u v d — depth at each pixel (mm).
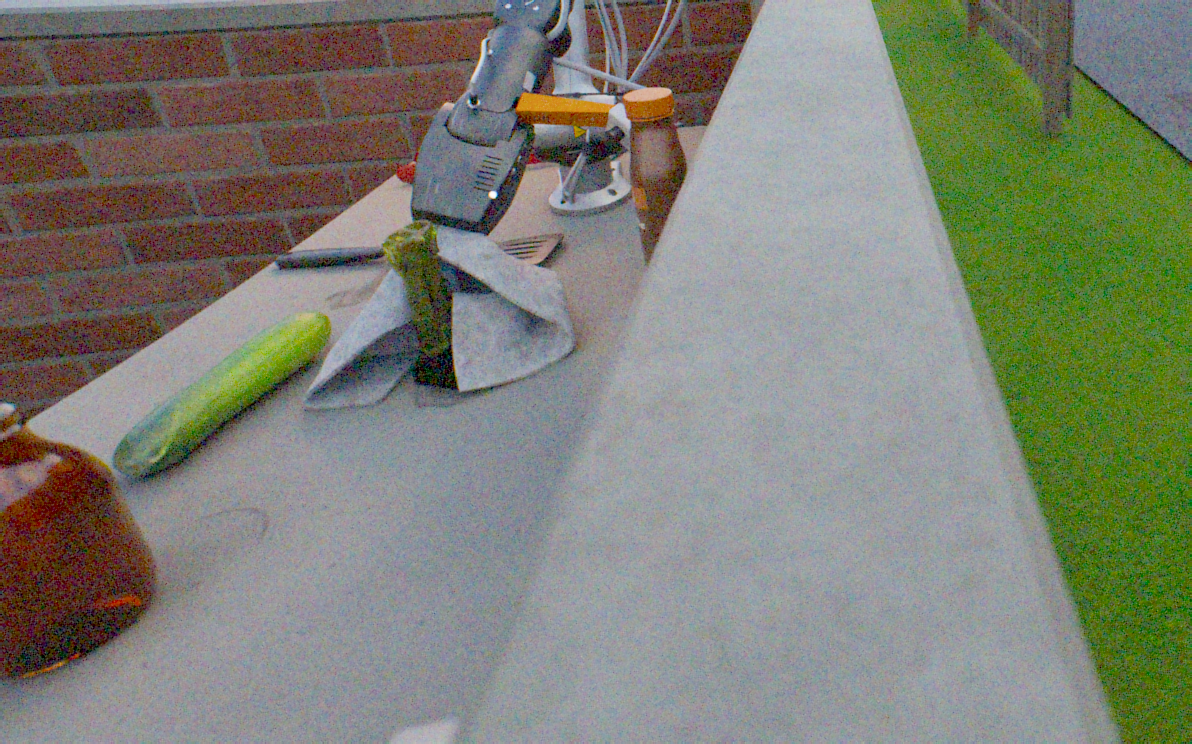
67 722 367
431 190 631
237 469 519
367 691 373
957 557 181
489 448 546
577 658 153
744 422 229
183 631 406
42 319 1200
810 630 161
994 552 182
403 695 371
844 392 243
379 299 596
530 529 475
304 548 455
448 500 496
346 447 541
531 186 1033
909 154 447
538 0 765
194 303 1239
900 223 361
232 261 1230
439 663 387
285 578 435
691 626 161
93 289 1200
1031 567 178
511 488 509
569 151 980
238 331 685
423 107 1222
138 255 1195
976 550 183
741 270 319
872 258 329
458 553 454
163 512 484
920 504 198
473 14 1198
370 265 812
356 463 526
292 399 592
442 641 398
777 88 580
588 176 955
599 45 1251
